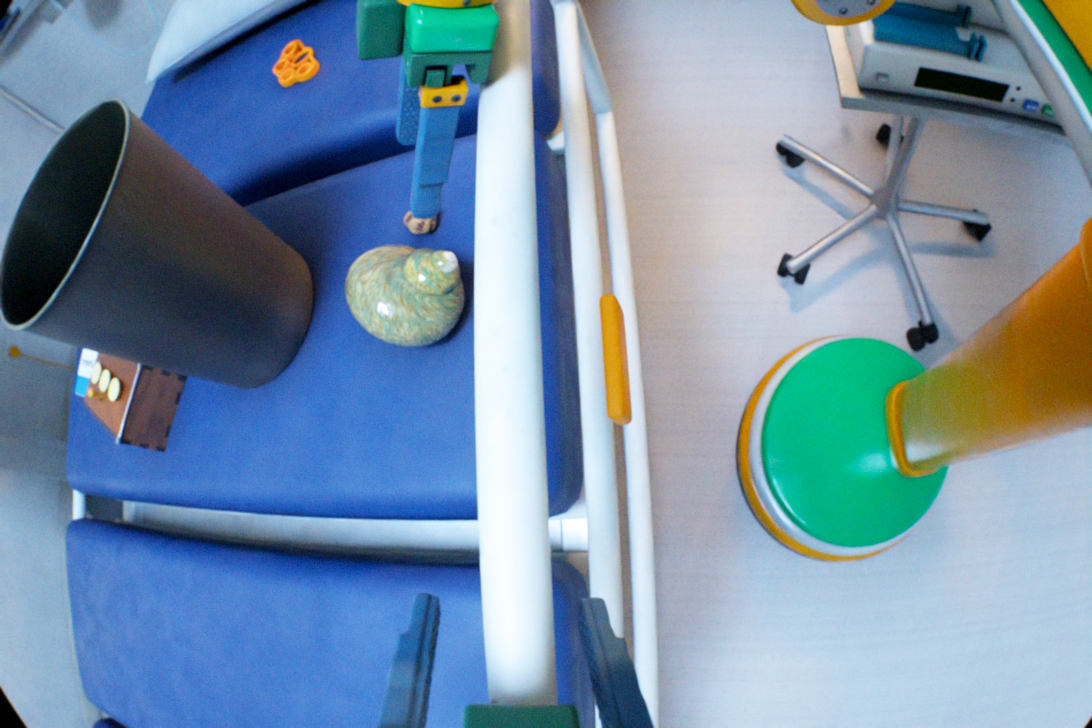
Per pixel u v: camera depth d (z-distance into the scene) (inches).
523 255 9.34
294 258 21.47
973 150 41.46
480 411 8.79
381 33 9.16
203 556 21.18
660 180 49.16
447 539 25.38
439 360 19.96
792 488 33.42
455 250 20.96
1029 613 30.57
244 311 17.76
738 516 40.45
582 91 18.82
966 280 39.33
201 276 15.14
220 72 30.64
